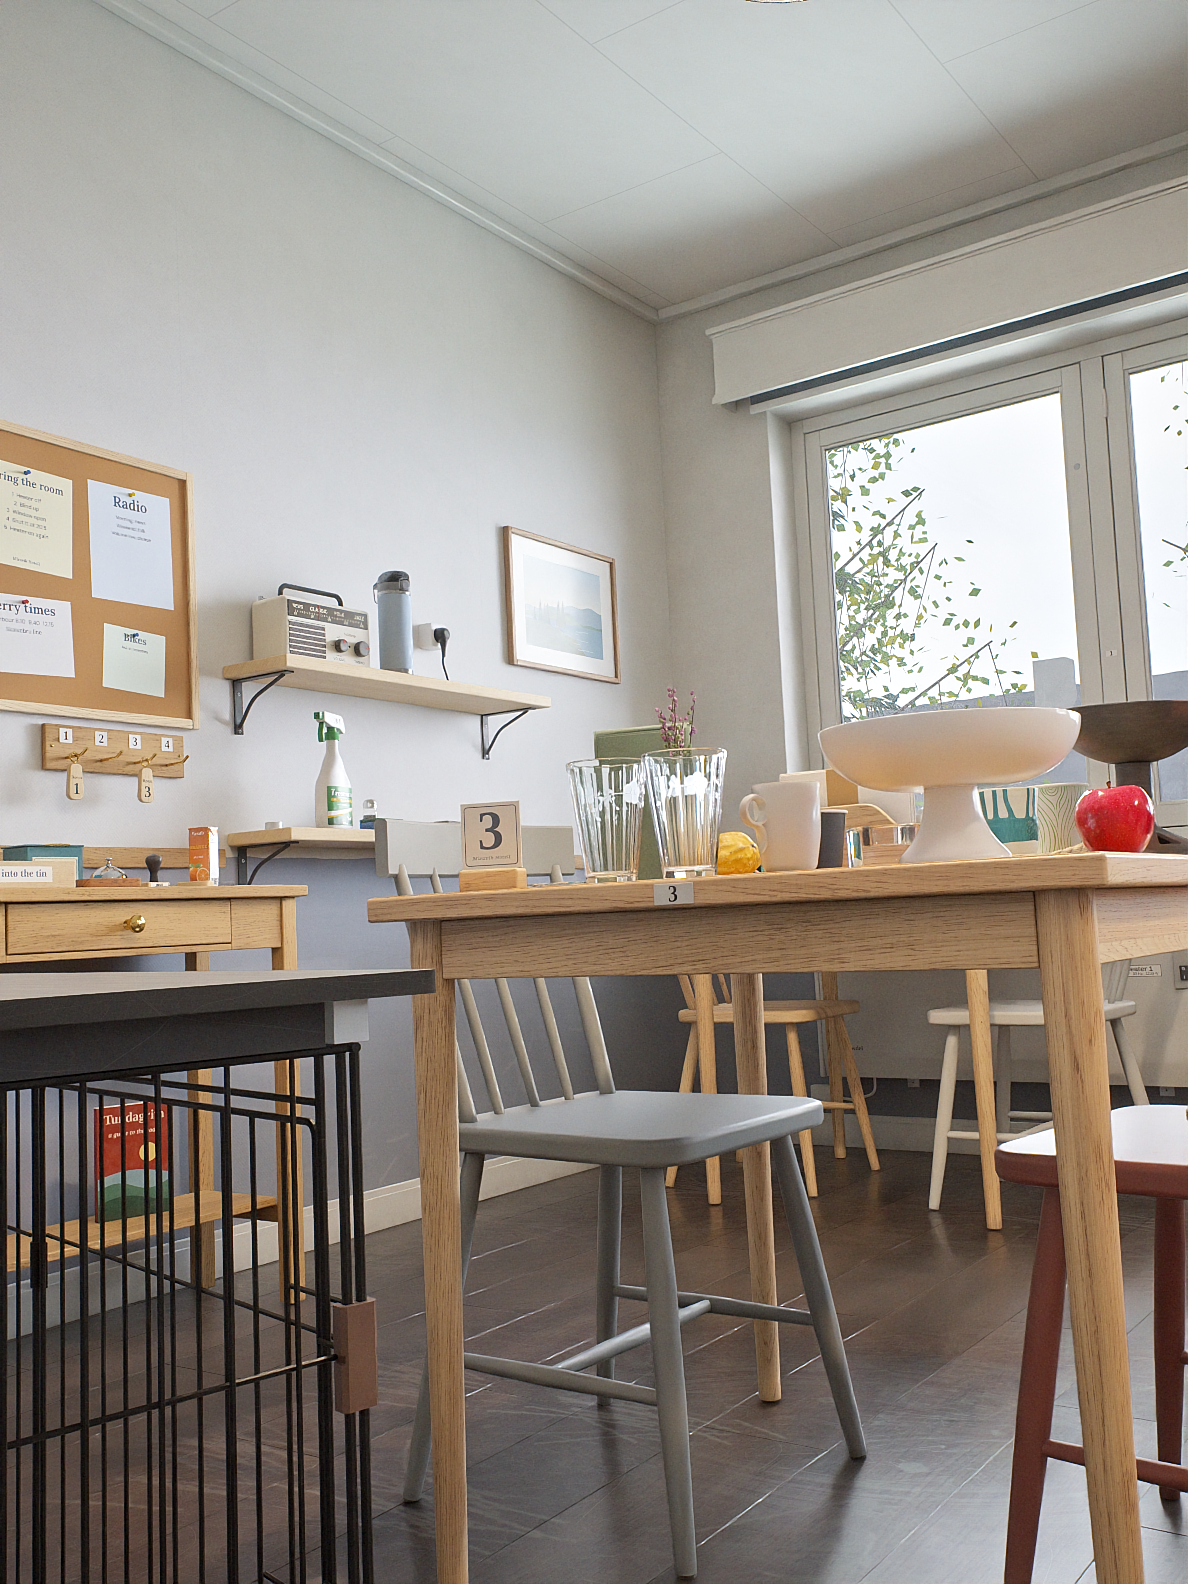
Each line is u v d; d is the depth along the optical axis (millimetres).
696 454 4743
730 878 1336
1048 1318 1446
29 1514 1845
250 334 3365
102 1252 981
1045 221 3981
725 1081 4584
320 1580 785
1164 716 1671
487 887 1608
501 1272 2969
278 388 3422
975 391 4370
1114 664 4098
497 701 3715
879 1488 1789
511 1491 1831
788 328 4440
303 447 3472
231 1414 683
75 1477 1961
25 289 2889
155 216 3170
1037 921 1209
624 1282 2840
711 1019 3582
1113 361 4141
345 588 3546
